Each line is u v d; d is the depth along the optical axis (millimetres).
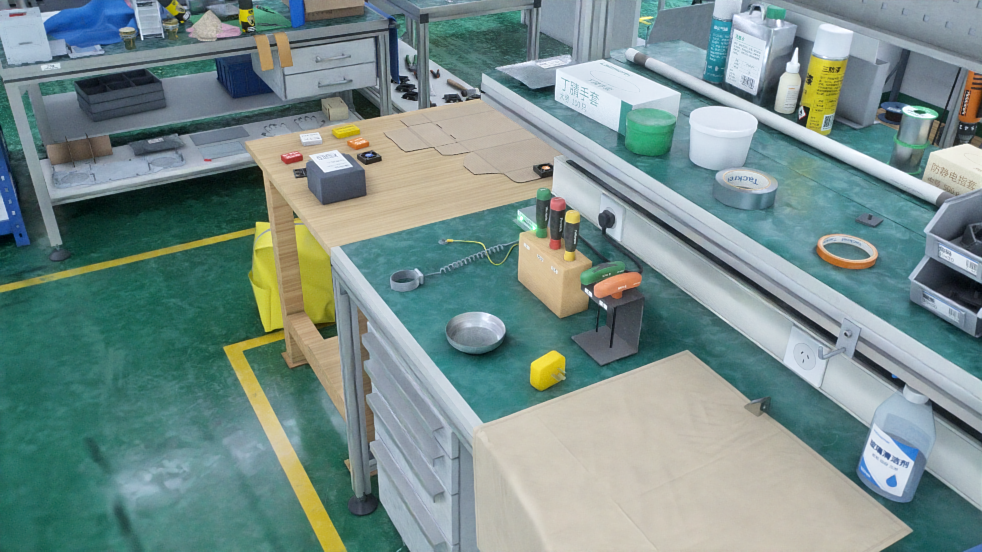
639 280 1533
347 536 2234
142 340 2927
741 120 1480
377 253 1894
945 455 1325
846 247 1269
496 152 2454
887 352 1117
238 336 2958
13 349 2870
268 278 2895
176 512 2290
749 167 1499
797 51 1667
